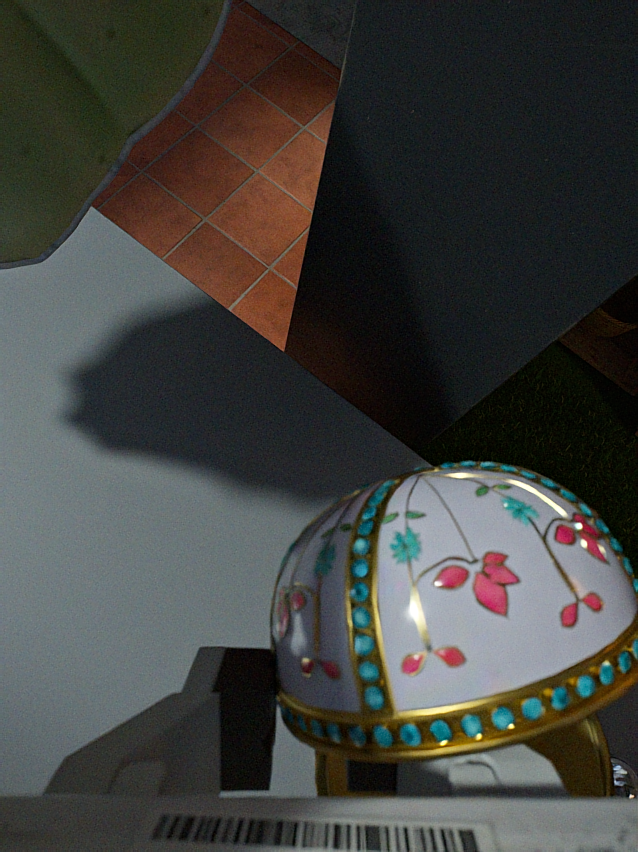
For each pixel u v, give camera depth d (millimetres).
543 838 51
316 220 353
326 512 97
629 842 51
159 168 1397
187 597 395
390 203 301
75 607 382
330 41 1615
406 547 75
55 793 65
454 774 69
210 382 445
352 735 72
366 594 74
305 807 55
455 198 271
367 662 72
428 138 254
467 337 350
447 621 70
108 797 56
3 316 433
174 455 423
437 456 1297
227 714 89
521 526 76
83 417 420
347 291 394
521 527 76
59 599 382
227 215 1388
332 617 77
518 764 71
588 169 219
